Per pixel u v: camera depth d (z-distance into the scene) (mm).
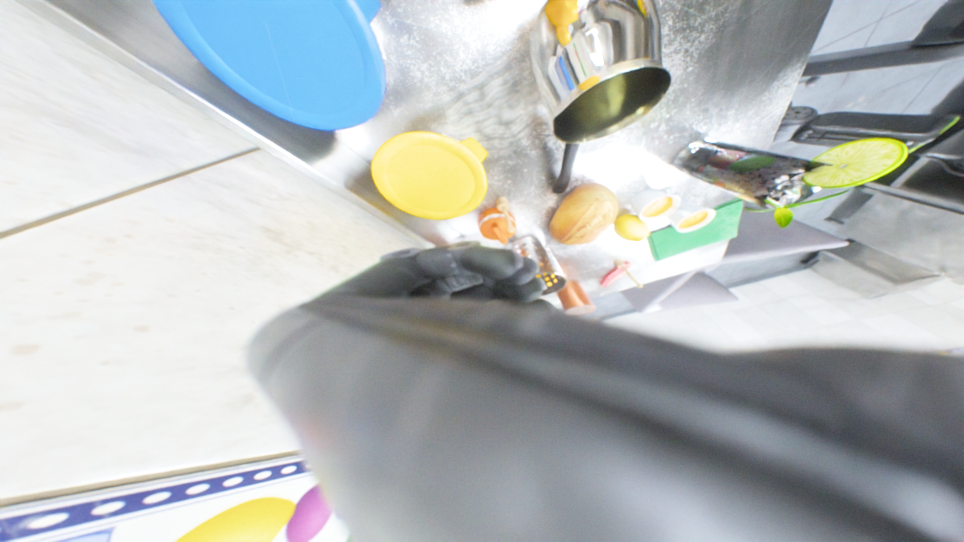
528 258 78
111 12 138
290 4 137
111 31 133
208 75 169
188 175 146
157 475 86
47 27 129
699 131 308
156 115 149
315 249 189
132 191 122
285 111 179
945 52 394
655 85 182
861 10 788
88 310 92
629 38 144
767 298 2575
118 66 146
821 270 2363
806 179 227
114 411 85
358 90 175
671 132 304
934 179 1358
